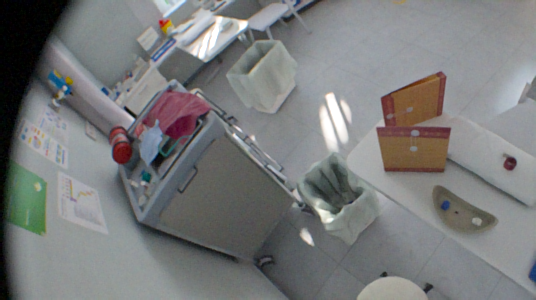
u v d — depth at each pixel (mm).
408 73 2126
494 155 912
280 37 2403
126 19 1005
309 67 2190
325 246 1679
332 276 1622
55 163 298
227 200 1041
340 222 1263
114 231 505
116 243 483
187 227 883
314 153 1886
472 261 1648
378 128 752
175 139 748
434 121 1057
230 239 1188
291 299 1536
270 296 1326
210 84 2225
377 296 1088
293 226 1719
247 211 1208
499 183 914
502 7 2561
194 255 954
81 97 515
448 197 952
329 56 2231
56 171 297
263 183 1210
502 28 2391
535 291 855
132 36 1203
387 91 2060
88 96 557
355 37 2320
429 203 950
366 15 2464
